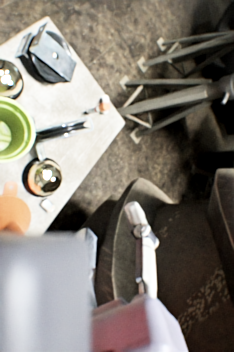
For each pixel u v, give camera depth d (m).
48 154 0.399
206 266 0.267
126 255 0.327
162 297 0.268
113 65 1.121
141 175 1.343
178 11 1.561
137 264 0.110
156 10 1.360
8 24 0.728
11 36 0.744
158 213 0.436
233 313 0.205
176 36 1.547
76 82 0.431
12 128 0.333
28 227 0.367
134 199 0.458
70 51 0.388
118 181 1.203
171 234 0.353
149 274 0.104
